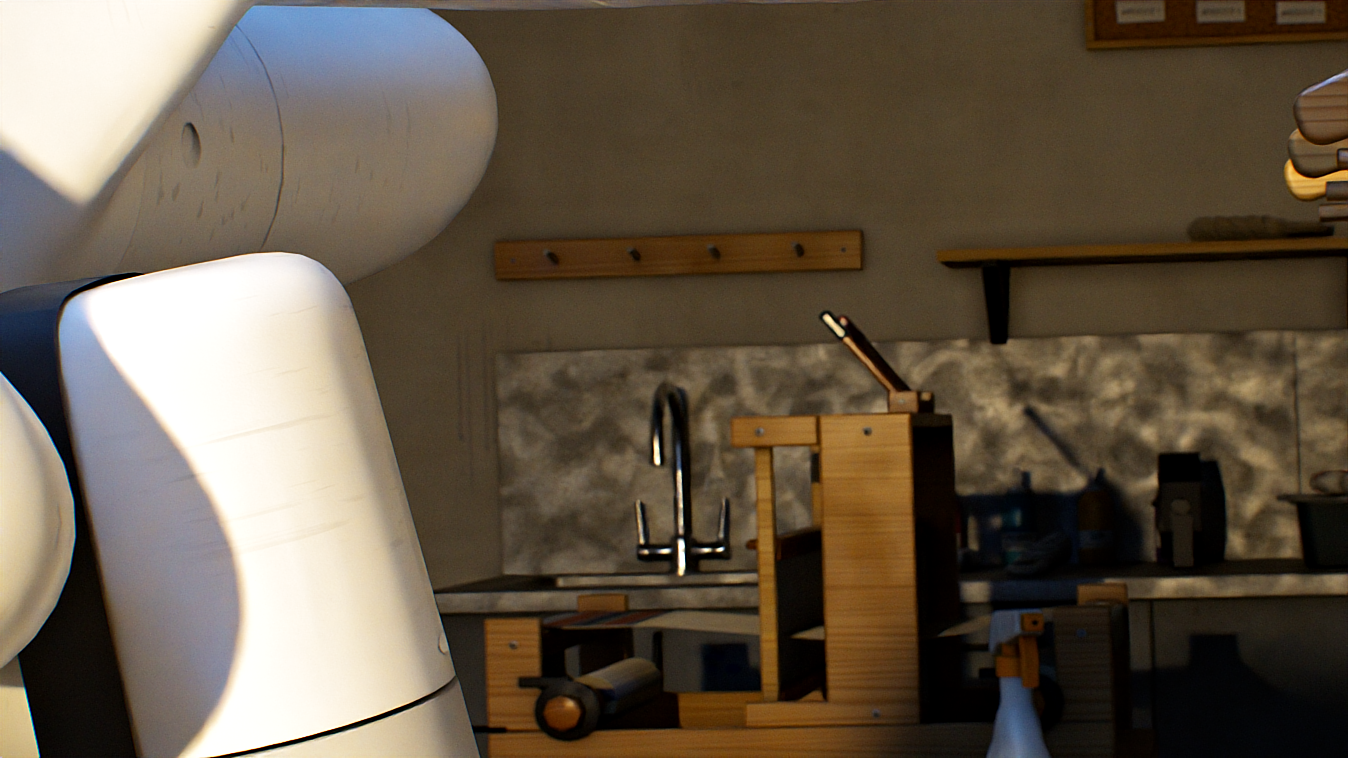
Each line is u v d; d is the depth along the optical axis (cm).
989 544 585.6
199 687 72.1
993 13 587.1
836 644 369.4
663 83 592.5
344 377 73.6
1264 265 582.2
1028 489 585.1
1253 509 581.4
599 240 591.5
